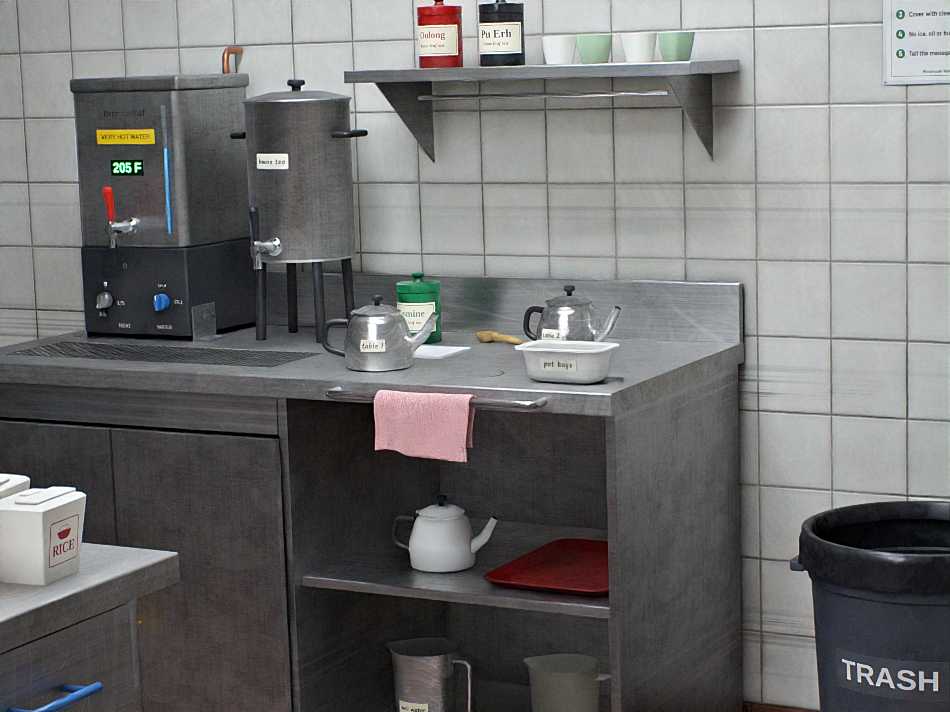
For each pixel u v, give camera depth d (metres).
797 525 4.173
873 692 3.628
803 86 4.035
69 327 4.955
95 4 4.783
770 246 4.114
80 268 4.914
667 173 4.192
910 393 4.026
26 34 4.887
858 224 4.024
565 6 4.242
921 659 3.577
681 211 4.190
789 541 4.186
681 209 4.189
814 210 4.061
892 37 3.936
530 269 4.366
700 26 4.114
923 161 3.948
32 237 4.967
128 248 4.458
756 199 4.113
